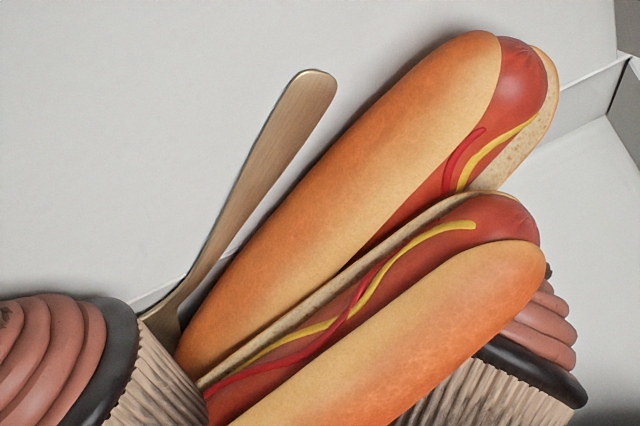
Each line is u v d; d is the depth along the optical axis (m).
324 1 0.403
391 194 0.412
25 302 0.408
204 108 0.410
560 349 0.438
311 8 0.403
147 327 0.461
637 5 0.436
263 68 0.410
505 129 0.407
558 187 0.505
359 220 0.416
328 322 0.406
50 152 0.398
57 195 0.409
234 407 0.414
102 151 0.405
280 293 0.431
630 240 0.500
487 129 0.406
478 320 0.388
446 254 0.395
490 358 0.425
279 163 0.431
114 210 0.421
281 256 0.428
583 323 0.492
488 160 0.416
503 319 0.392
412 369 0.392
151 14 0.382
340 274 0.421
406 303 0.390
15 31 0.368
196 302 0.480
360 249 0.428
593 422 0.483
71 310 0.402
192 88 0.404
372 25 0.416
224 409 0.416
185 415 0.409
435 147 0.404
